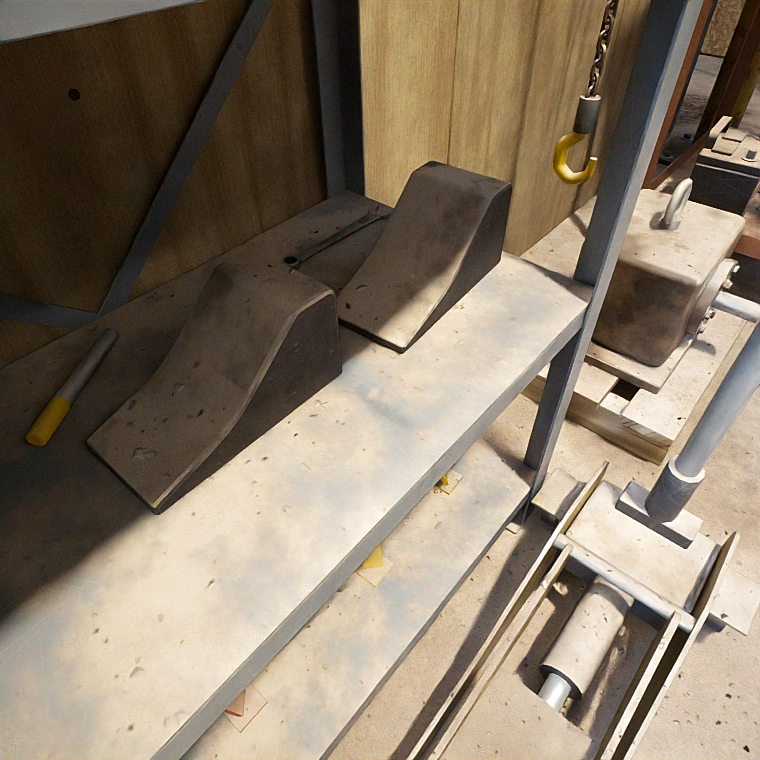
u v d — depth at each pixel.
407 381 0.504
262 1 0.562
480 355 0.528
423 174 0.583
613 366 0.992
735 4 2.539
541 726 0.600
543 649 0.755
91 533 0.398
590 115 0.925
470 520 0.785
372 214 0.714
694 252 0.889
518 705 0.615
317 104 0.694
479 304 0.585
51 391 0.501
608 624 0.681
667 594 0.681
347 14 0.622
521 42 0.985
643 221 0.962
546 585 0.655
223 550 0.387
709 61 2.652
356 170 0.747
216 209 0.650
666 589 0.685
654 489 0.710
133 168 0.552
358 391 0.496
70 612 0.357
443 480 0.813
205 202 0.634
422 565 0.738
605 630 0.676
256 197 0.687
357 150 0.726
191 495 0.420
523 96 1.076
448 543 0.760
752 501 0.917
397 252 0.577
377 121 0.792
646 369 0.983
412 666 0.742
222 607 0.358
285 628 0.361
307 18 0.627
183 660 0.335
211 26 0.547
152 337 0.553
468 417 0.472
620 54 1.340
